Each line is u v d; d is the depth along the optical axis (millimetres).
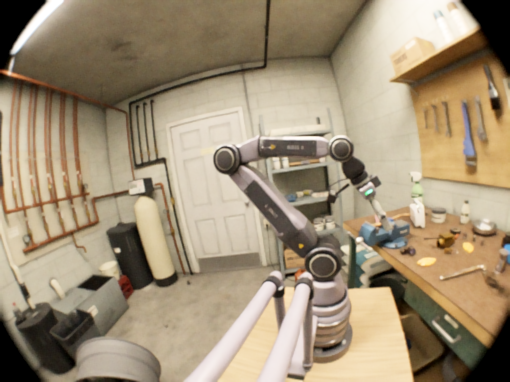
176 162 2250
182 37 1308
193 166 2254
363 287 1422
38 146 1071
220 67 2047
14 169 783
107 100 1954
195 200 2317
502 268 224
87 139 1827
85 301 1107
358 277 1570
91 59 1076
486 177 469
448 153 723
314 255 409
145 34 1100
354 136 1961
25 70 623
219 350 109
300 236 425
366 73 1374
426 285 404
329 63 1989
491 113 361
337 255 389
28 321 527
